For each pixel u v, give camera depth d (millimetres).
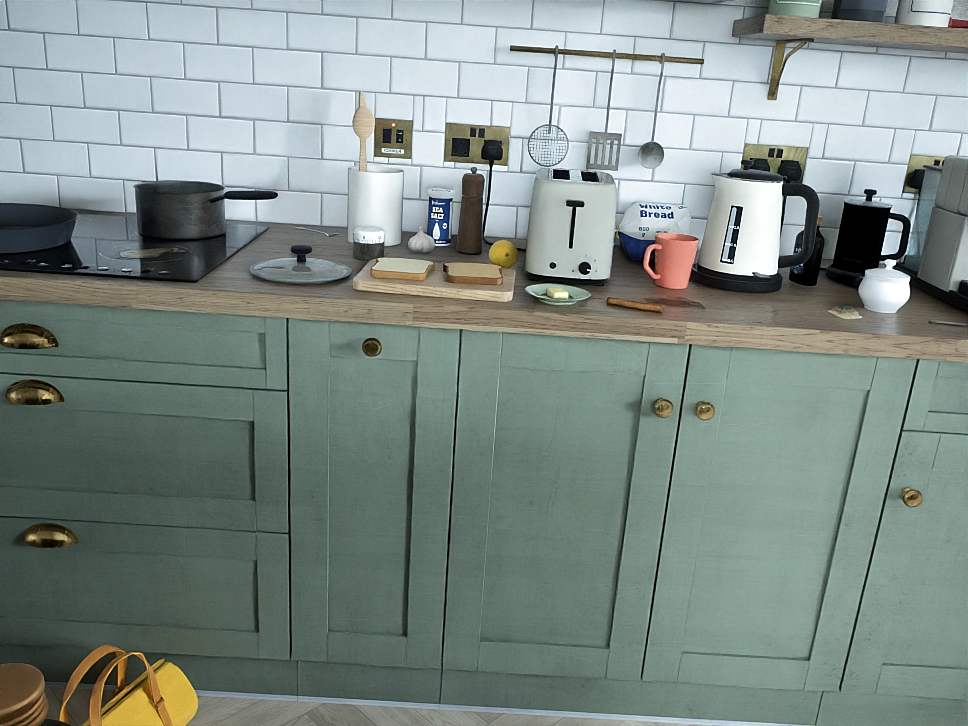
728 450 1606
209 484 1634
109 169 2023
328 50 1937
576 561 1683
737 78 1952
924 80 1951
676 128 1987
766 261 1705
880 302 1612
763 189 1667
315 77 1956
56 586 1707
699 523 1646
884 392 1559
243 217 2058
